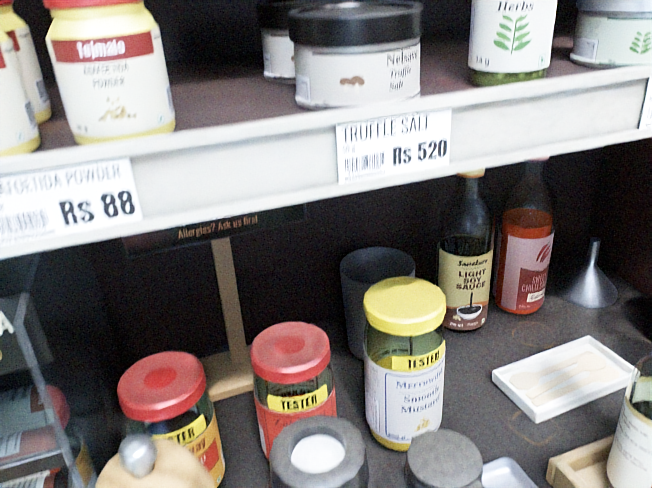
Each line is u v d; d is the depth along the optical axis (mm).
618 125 317
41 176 226
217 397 512
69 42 225
